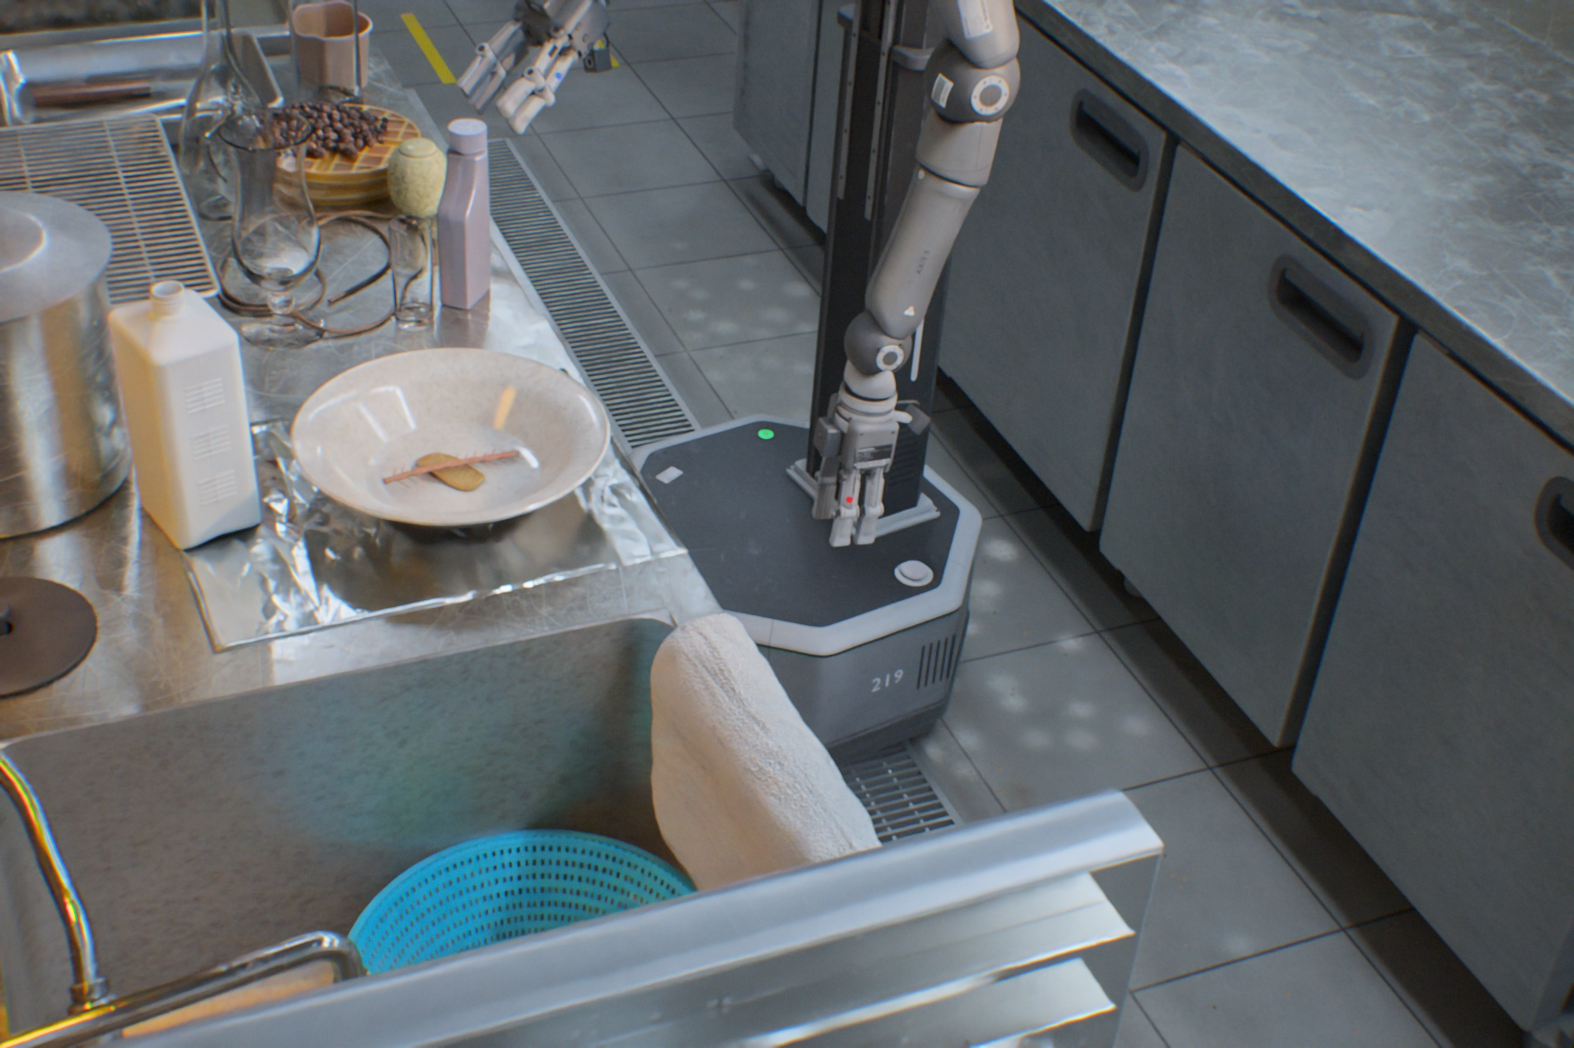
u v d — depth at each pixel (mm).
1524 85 2561
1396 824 2309
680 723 1497
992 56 1980
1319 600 2381
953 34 1984
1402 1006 2328
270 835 1528
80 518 1601
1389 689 2278
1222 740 2693
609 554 1605
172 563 1561
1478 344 2023
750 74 3811
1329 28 2683
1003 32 1975
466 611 1535
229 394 1521
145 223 1920
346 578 1559
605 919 768
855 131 2343
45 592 1513
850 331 2168
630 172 3990
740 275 3670
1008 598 2921
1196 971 2352
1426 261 2140
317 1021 716
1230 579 2546
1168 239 2545
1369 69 2573
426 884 1588
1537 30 2725
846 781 2592
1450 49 2648
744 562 2522
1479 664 2125
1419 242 2176
